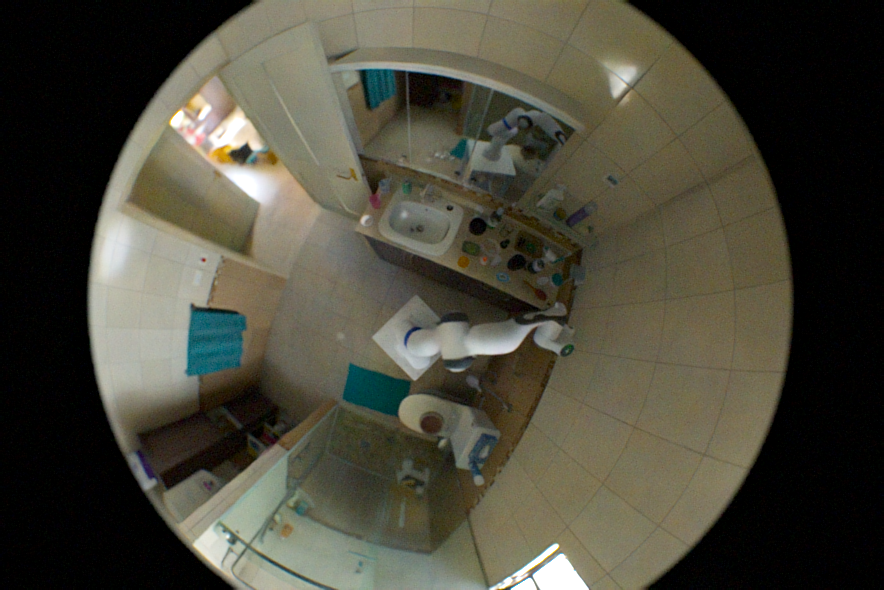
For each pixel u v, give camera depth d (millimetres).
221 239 1519
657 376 411
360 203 1636
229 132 2068
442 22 207
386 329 1301
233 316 1207
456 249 1312
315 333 1986
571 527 333
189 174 640
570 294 1194
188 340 692
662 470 195
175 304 565
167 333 490
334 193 1569
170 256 450
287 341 1940
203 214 1083
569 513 400
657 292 518
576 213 851
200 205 987
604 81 220
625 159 454
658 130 231
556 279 1287
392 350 1292
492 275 1316
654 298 530
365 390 1974
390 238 1260
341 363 1985
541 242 1315
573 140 536
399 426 1970
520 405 1232
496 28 197
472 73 322
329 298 2039
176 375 553
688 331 327
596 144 487
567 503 449
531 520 525
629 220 725
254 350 1673
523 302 1591
